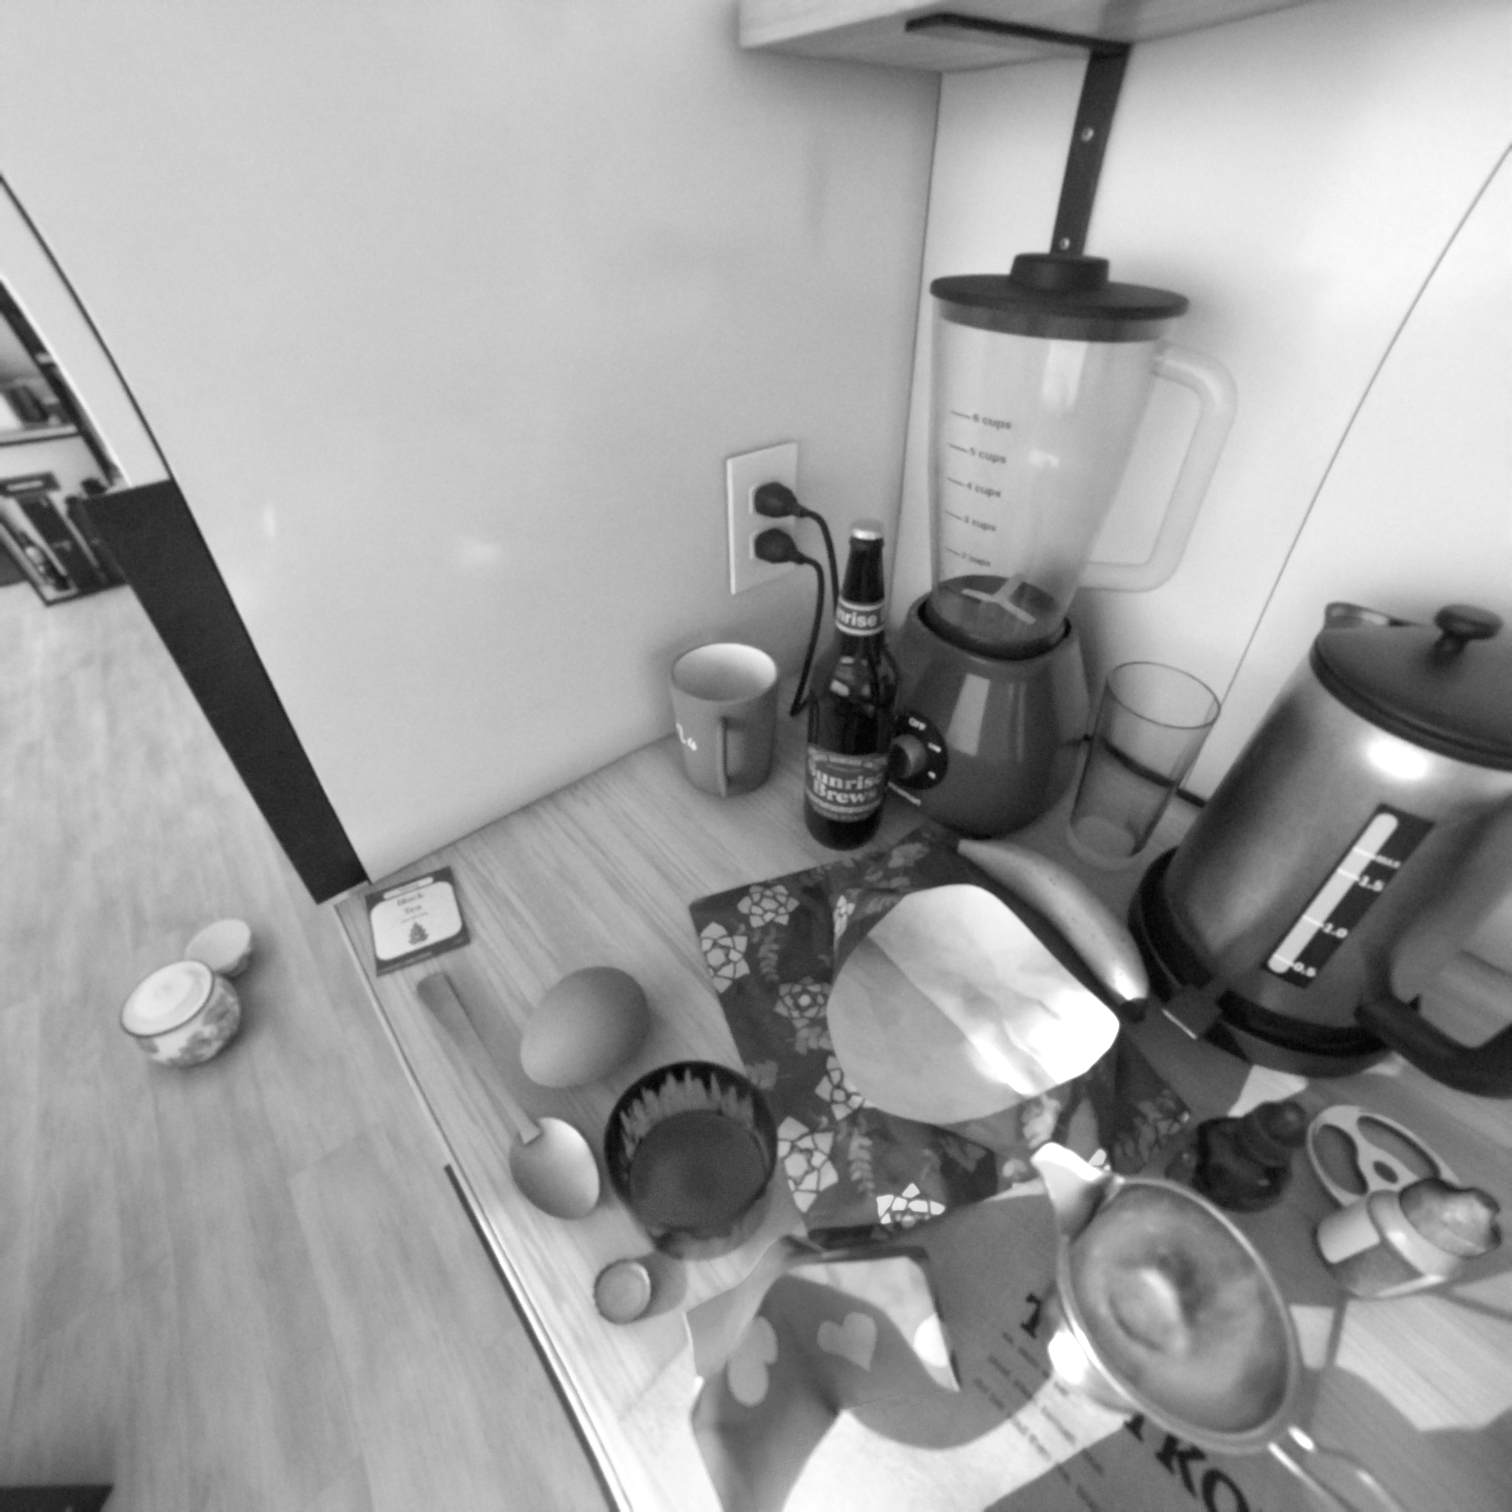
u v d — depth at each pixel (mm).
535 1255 341
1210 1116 383
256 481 356
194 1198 1178
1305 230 376
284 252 316
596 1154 381
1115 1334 282
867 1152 366
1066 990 424
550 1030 382
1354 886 330
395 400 380
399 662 461
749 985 459
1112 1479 271
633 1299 326
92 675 2512
